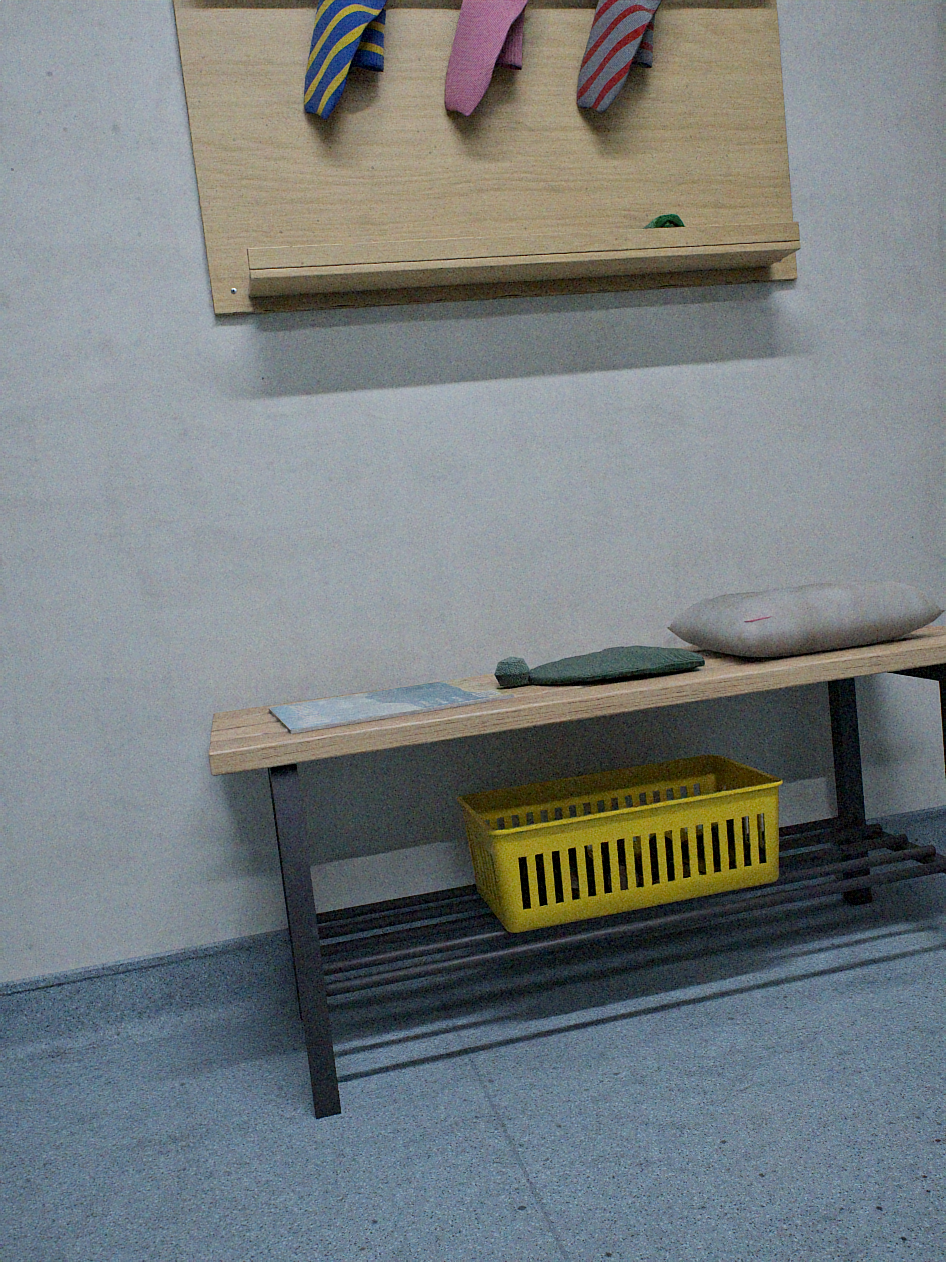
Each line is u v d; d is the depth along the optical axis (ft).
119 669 4.766
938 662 4.423
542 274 4.920
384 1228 3.298
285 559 4.899
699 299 5.274
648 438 5.264
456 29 4.755
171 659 4.814
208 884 4.923
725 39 5.166
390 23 4.799
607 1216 3.236
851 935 5.094
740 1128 3.616
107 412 4.678
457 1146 3.696
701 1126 3.653
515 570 5.155
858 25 5.366
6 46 4.487
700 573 5.379
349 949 4.439
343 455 4.927
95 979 4.827
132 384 4.694
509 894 4.282
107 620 4.739
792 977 4.715
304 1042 4.613
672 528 5.327
